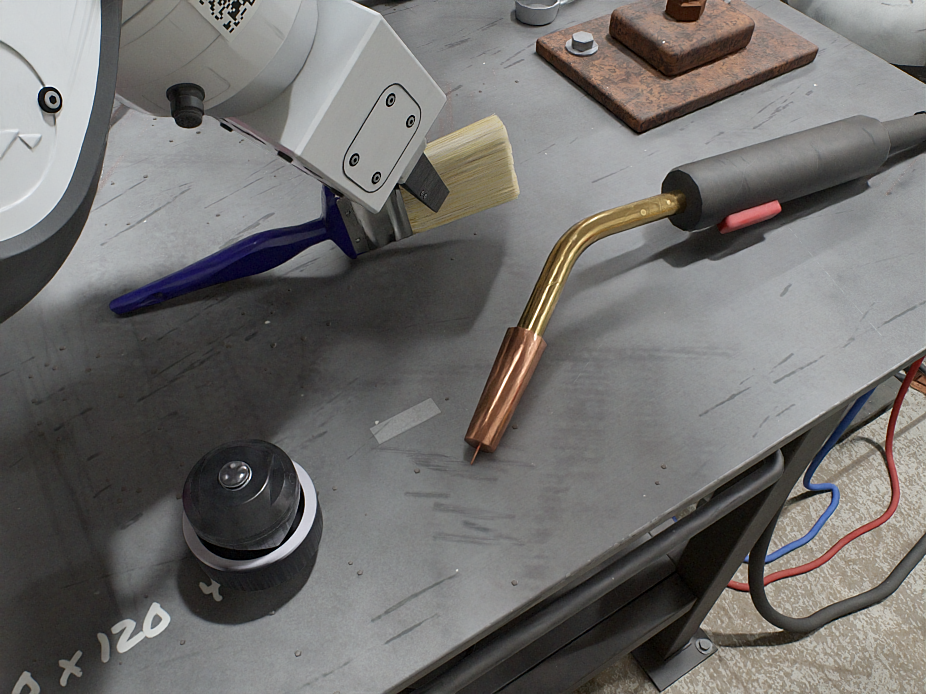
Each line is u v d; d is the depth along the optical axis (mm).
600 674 1132
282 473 298
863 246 458
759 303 430
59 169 164
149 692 303
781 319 422
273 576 305
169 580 331
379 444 373
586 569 339
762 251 455
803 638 1164
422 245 458
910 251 455
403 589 329
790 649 1154
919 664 1141
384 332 416
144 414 384
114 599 326
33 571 333
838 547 1243
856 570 1231
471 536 344
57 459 368
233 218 472
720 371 400
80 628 318
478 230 466
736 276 442
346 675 307
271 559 299
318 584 330
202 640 315
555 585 331
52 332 416
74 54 162
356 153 298
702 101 537
